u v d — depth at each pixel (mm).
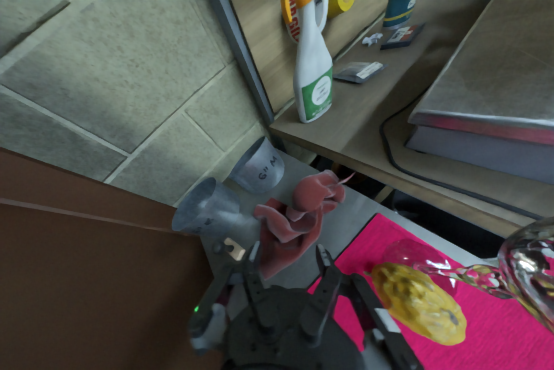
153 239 368
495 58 131
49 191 222
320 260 133
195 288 350
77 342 155
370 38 409
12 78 157
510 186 135
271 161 303
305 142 324
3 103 161
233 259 282
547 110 93
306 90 266
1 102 160
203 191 387
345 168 885
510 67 120
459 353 117
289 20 186
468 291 133
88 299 190
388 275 136
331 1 302
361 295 87
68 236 226
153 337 213
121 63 210
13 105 166
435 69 255
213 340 72
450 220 470
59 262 194
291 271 225
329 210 237
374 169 219
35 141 193
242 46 286
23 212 202
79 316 171
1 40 141
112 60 202
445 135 147
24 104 172
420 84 253
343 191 238
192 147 363
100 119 228
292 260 210
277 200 308
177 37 234
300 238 232
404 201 614
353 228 217
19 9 138
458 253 152
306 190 222
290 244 237
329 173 273
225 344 67
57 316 158
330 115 321
